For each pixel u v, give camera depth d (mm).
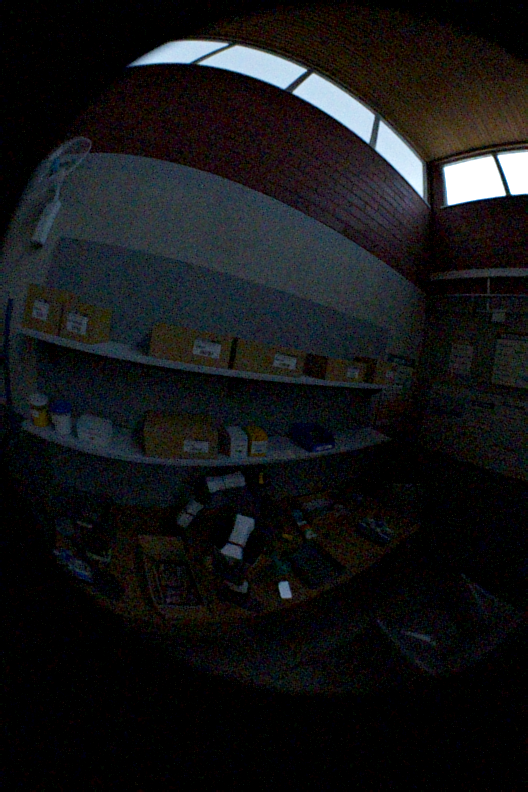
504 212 1406
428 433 1823
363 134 1418
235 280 929
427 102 1105
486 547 1015
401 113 1398
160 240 679
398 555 1245
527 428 1143
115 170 391
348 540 967
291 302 1130
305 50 560
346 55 636
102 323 478
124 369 635
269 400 1104
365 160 1373
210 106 562
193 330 654
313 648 366
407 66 657
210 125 628
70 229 324
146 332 695
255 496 867
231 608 336
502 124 906
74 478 360
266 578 580
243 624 423
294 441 1126
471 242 1718
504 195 1364
